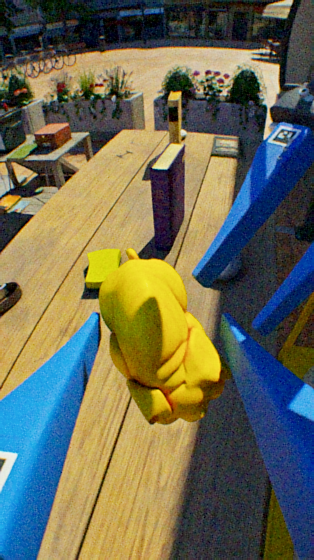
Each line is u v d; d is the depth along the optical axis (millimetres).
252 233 141
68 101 2958
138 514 294
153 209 546
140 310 105
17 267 601
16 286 544
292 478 53
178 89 2622
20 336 478
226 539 271
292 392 72
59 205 768
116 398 403
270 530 689
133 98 2797
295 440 56
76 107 2896
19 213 1828
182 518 290
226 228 132
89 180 860
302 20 2081
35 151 1511
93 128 3059
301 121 135
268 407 71
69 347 95
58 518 288
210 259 132
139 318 104
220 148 977
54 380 76
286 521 53
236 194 773
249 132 2681
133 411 389
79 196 795
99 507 299
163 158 513
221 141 1026
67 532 277
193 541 271
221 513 292
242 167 892
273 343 456
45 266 599
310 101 129
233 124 2666
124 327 108
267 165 132
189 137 1091
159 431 368
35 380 75
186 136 1100
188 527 282
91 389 412
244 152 980
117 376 427
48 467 57
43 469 54
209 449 349
